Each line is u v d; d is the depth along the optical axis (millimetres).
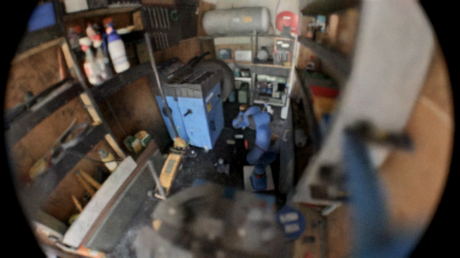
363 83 246
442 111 123
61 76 501
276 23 1646
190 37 1862
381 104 250
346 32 335
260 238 410
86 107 718
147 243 396
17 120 237
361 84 249
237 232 446
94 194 709
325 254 488
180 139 1523
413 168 204
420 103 200
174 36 1419
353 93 269
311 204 730
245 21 1723
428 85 162
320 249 519
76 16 433
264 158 1100
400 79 194
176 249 390
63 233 402
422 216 123
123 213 911
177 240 379
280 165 1381
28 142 360
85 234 543
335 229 525
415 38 127
